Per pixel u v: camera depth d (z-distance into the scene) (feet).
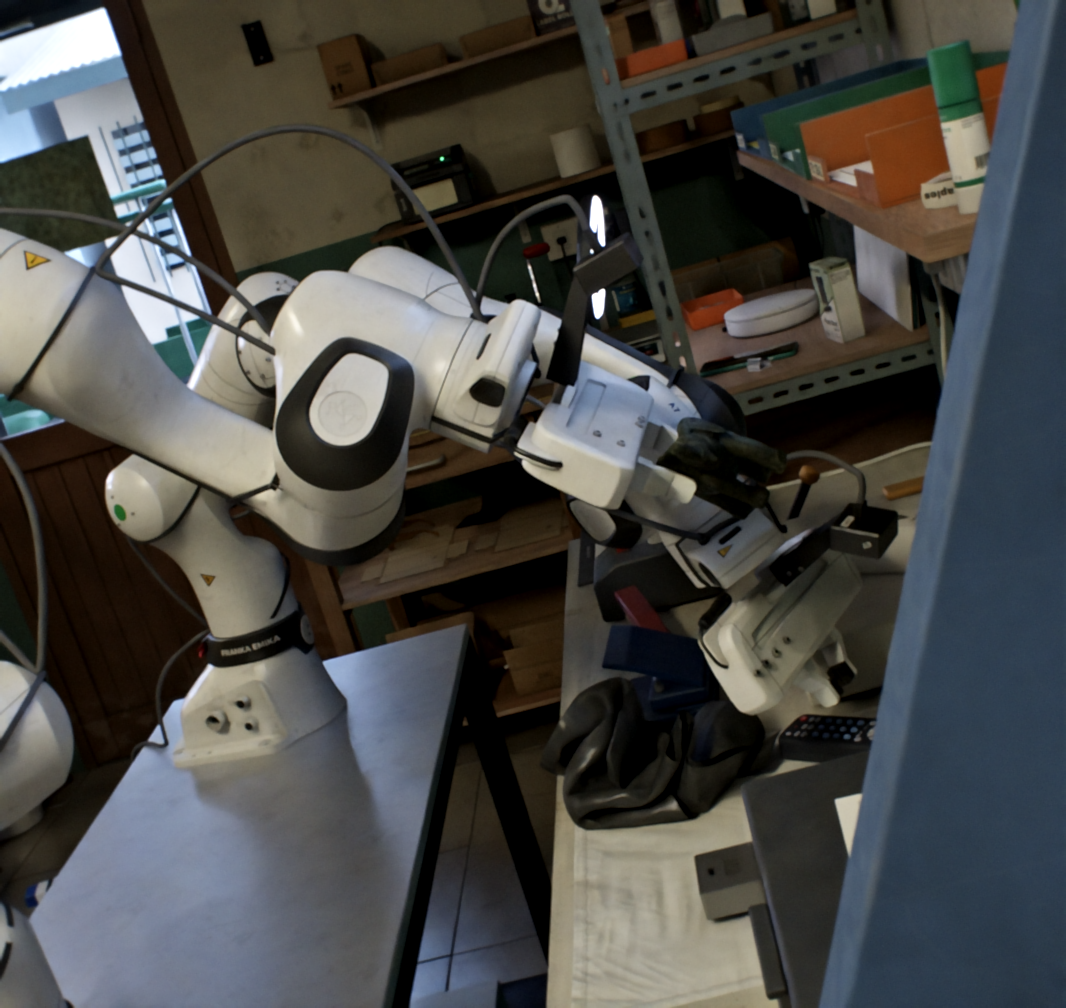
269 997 4.068
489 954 8.706
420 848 4.695
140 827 5.478
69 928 4.844
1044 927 0.842
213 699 5.885
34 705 3.192
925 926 0.845
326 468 3.286
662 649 4.902
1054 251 0.738
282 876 4.750
